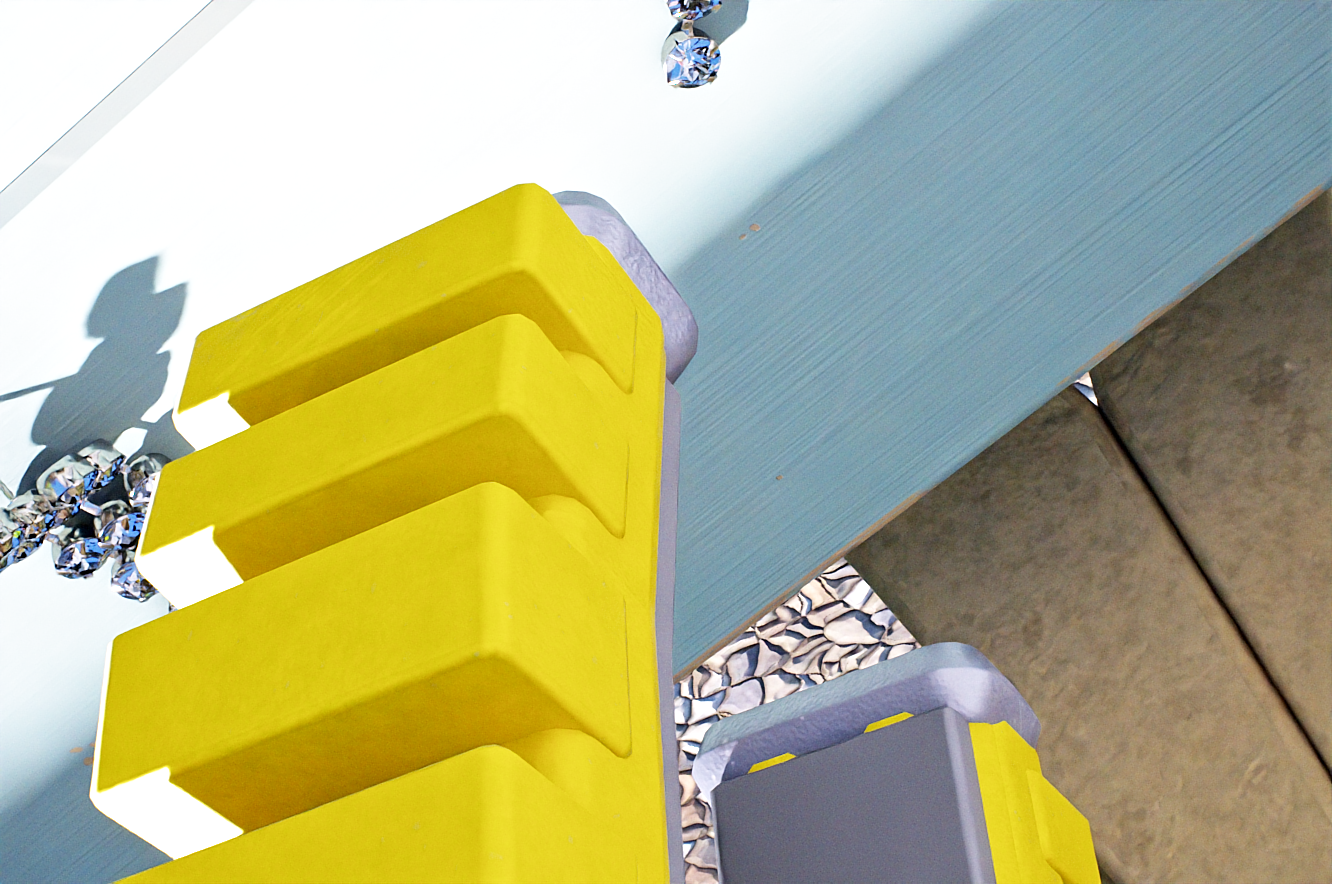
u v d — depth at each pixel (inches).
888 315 11.88
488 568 4.22
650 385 5.19
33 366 10.67
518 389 4.55
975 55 10.99
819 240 11.45
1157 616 14.93
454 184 10.66
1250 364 15.44
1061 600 15.44
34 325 10.53
